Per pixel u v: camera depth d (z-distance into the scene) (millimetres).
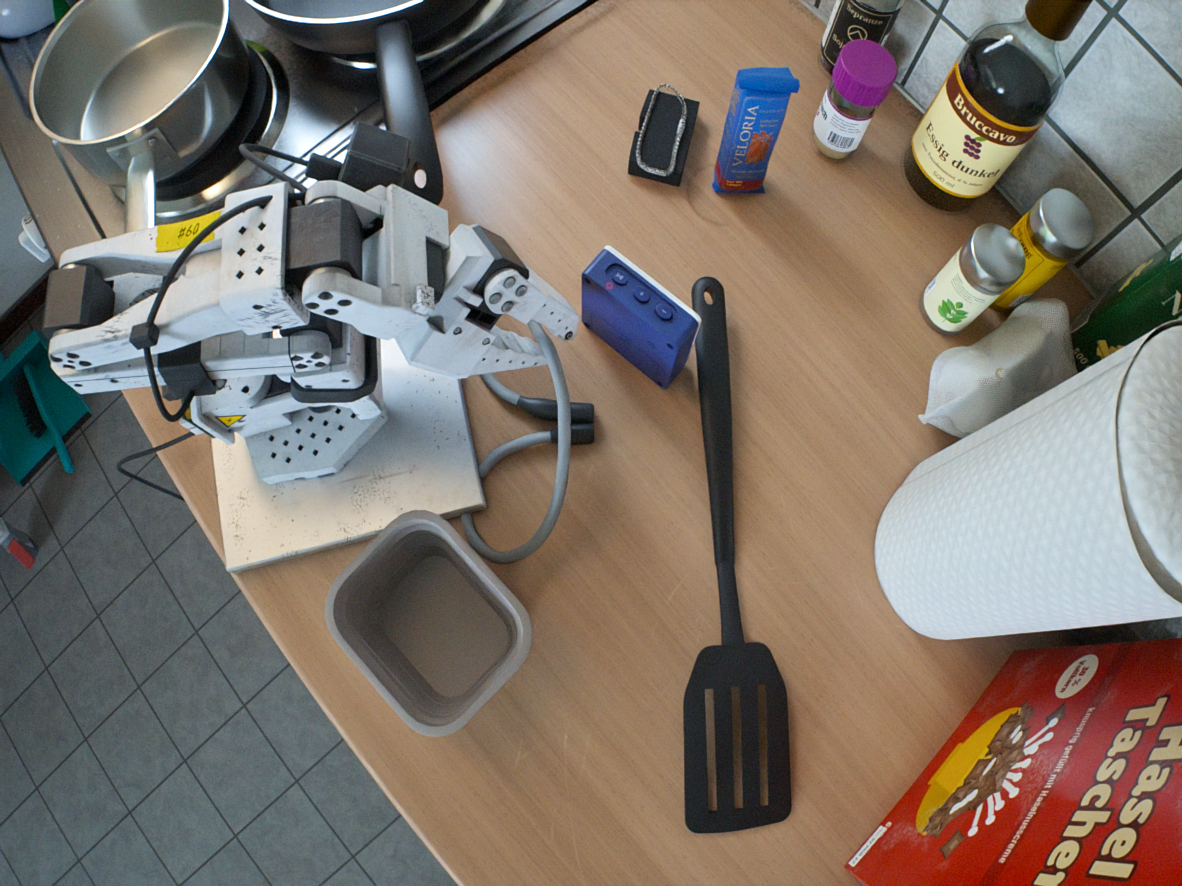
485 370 405
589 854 435
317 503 463
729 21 577
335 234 295
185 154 484
